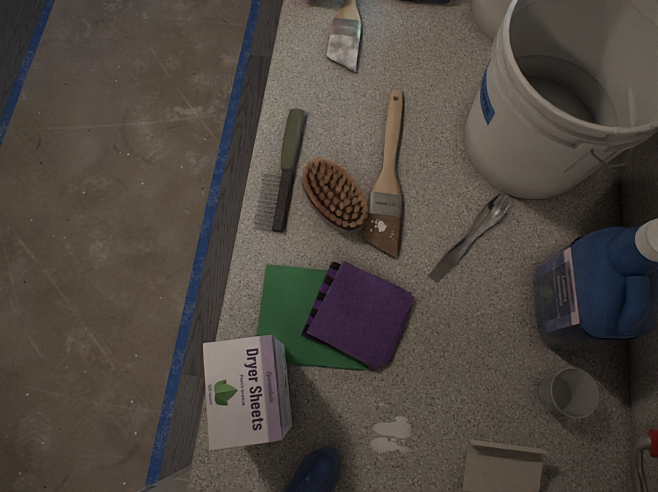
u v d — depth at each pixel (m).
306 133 0.813
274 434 0.517
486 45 0.875
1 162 1.769
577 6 0.684
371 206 0.764
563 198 0.792
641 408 0.674
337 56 0.847
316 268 0.746
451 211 0.780
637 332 0.578
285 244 0.756
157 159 1.790
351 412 0.687
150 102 1.858
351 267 0.728
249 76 1.905
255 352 0.538
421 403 0.693
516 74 0.576
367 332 0.703
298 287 0.734
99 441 1.507
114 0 1.993
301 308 0.725
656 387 0.648
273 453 0.669
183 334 1.610
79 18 1.962
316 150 0.805
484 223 0.774
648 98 0.676
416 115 0.829
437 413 0.690
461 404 0.695
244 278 0.739
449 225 0.773
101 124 1.825
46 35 1.934
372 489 0.659
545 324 0.692
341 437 0.677
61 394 1.544
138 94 1.867
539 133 0.607
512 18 0.651
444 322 0.728
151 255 1.684
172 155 1.796
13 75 1.878
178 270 1.672
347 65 0.844
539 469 0.645
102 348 1.589
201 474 0.658
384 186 0.774
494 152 0.722
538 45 0.756
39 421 1.518
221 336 0.713
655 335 0.665
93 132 1.815
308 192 0.745
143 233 1.706
